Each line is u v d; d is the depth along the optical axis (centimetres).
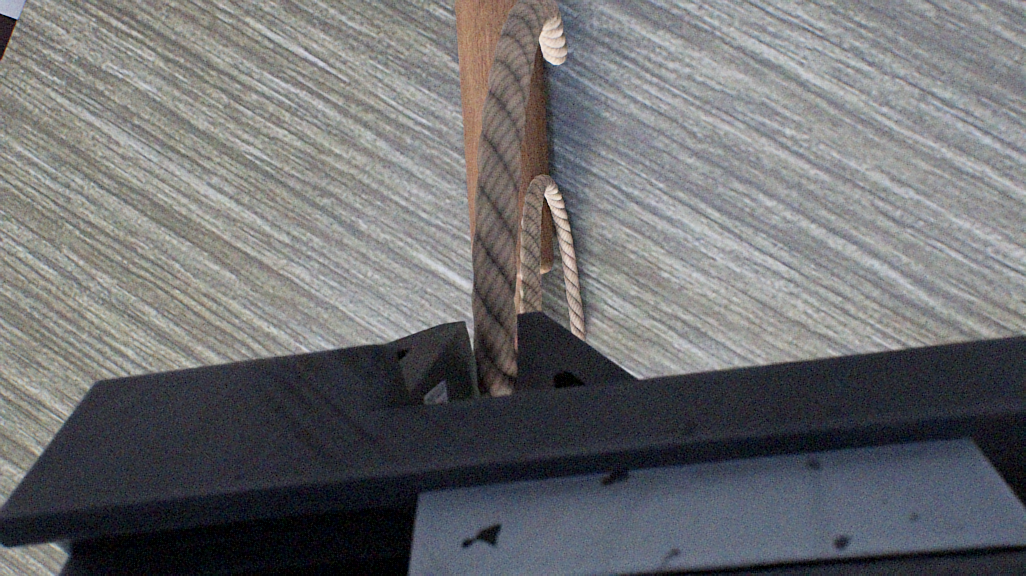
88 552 6.1
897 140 28.4
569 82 30.7
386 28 32.0
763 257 29.8
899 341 29.1
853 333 29.5
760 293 30.0
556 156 31.1
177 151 34.7
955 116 27.9
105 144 35.4
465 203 32.1
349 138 32.9
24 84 35.9
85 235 36.2
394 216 32.8
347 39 32.4
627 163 30.5
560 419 5.1
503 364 9.9
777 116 29.2
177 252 35.2
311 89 33.0
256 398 5.9
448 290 32.7
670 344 31.0
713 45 29.4
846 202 29.0
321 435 5.4
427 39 31.7
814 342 29.8
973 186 28.0
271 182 33.9
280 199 33.9
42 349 37.4
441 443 5.1
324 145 33.2
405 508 5.2
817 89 28.8
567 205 31.2
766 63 29.0
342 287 33.7
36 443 38.0
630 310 31.1
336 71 32.7
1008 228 28.0
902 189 28.5
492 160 9.5
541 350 9.8
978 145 27.9
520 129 9.7
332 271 33.7
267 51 33.2
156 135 34.8
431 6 31.5
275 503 5.1
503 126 9.5
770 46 28.9
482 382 10.3
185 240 35.1
